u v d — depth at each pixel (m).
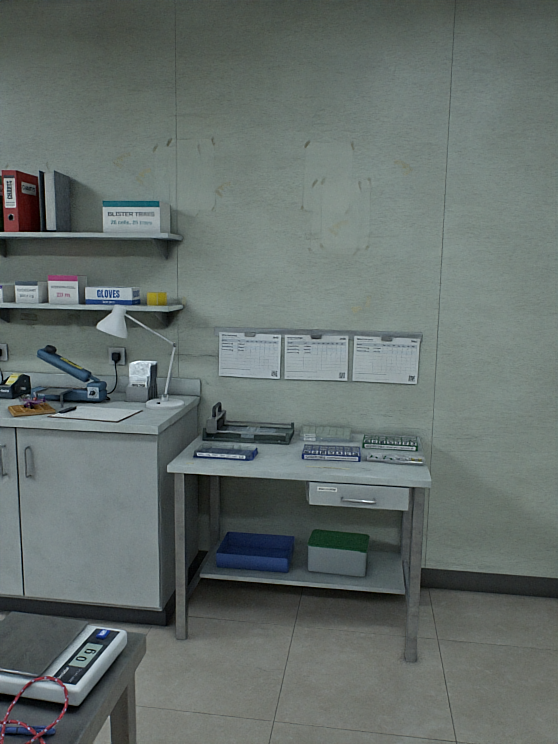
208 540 3.254
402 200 2.869
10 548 2.718
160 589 2.662
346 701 2.288
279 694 2.322
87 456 2.602
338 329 2.998
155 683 2.373
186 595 2.643
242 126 2.921
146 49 2.930
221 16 2.861
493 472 2.995
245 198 2.968
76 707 0.972
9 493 2.679
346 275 2.955
